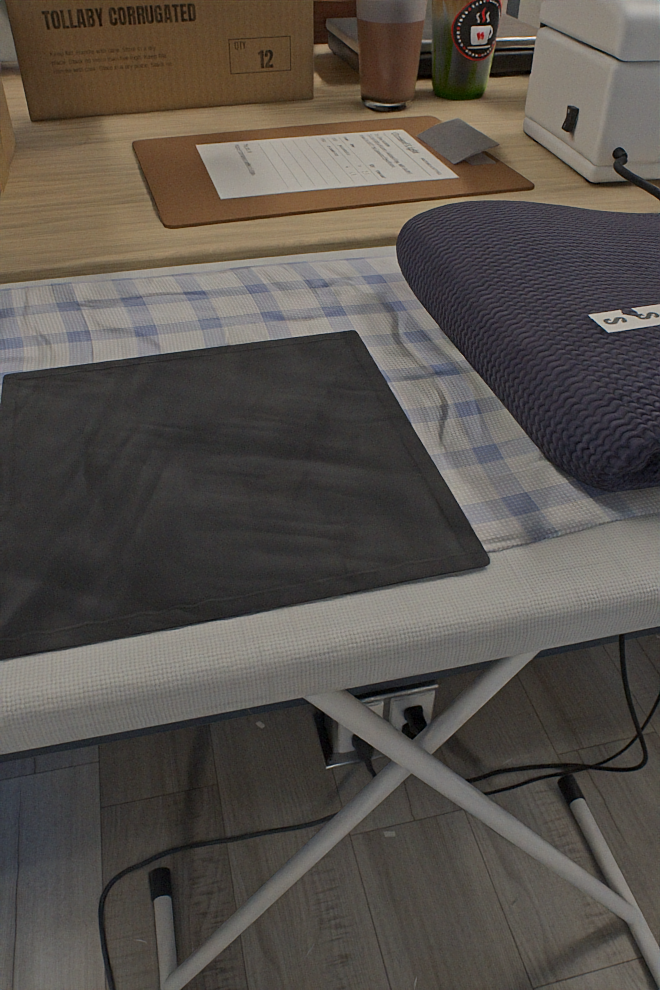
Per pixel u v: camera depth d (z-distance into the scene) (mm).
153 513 355
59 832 1173
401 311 505
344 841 1167
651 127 656
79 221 619
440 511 357
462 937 1064
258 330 486
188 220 612
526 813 1200
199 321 494
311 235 598
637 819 1192
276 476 376
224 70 851
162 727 976
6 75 992
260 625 310
